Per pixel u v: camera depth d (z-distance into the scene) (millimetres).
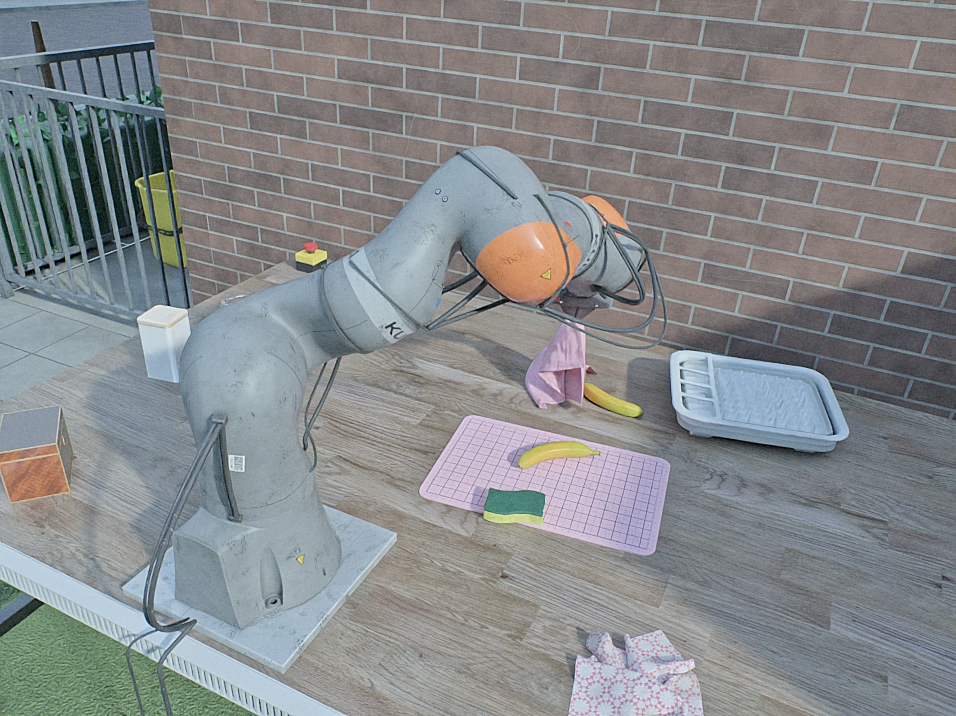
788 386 1736
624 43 1781
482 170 970
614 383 1827
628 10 1746
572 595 1229
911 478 1561
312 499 1156
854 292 1814
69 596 1172
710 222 1882
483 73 1953
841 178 1717
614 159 1911
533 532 1354
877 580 1299
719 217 1867
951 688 1114
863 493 1508
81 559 1236
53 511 1330
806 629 1196
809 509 1454
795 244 1822
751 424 1571
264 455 1010
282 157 2332
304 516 1139
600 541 1339
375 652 1111
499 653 1122
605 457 1558
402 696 1050
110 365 1766
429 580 1240
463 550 1304
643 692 1038
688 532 1378
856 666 1139
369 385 1755
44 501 1351
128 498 1371
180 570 1106
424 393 1738
